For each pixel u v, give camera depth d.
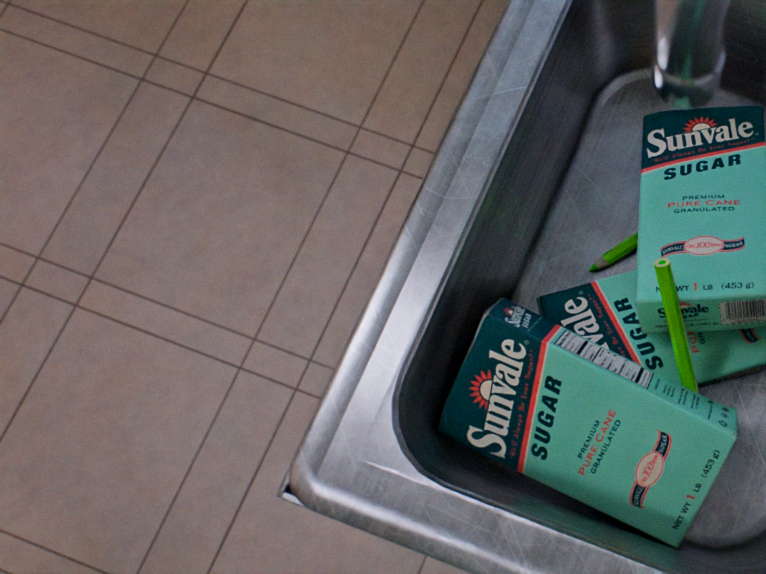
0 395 1.315
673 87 0.288
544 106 0.559
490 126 0.521
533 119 0.548
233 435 1.304
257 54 1.472
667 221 0.549
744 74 0.635
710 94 0.298
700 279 0.518
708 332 0.569
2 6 1.491
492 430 0.523
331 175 1.416
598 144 0.650
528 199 0.586
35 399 1.314
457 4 1.502
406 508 0.461
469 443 0.528
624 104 0.659
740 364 0.566
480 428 0.524
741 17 0.575
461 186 0.510
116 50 1.471
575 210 0.636
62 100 1.445
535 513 0.473
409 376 0.490
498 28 0.537
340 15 1.494
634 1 0.592
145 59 1.467
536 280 0.622
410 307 0.490
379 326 0.487
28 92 1.448
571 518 0.499
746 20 0.576
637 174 0.644
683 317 0.528
